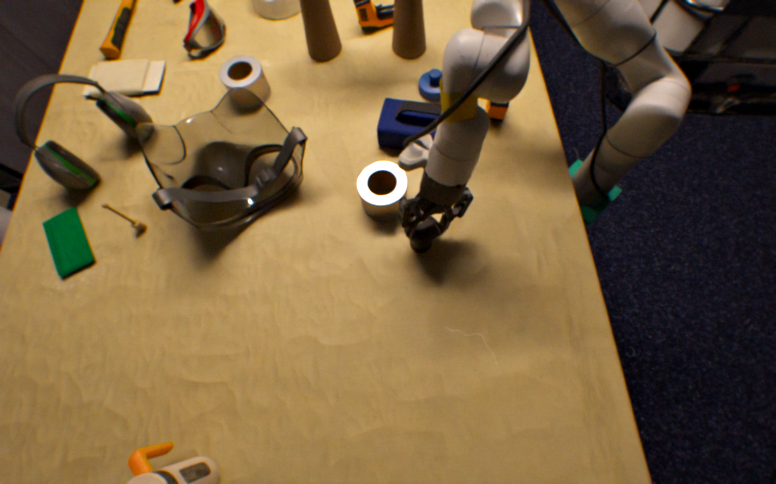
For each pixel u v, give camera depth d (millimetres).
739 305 1487
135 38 985
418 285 714
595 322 676
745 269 1538
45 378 682
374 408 642
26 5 1799
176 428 643
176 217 789
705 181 1688
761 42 1458
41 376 684
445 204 590
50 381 680
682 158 1735
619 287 1534
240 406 651
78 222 782
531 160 801
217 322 706
